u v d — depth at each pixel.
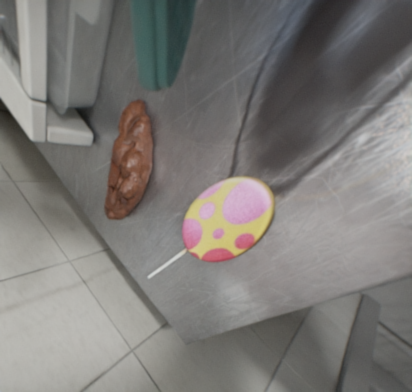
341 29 0.119
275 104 0.140
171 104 0.180
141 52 0.061
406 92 0.114
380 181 0.125
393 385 0.734
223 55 0.150
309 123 0.133
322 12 0.122
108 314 0.316
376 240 0.133
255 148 0.152
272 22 0.133
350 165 0.129
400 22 0.110
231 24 0.144
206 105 0.163
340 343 0.529
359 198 0.131
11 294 0.271
